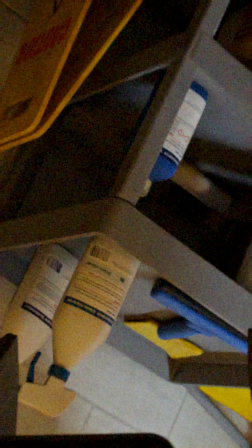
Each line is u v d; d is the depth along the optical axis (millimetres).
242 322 1469
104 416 1891
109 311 1445
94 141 1889
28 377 1399
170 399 1989
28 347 1577
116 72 1642
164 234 1400
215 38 2101
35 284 1585
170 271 1399
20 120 1499
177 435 1990
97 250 1468
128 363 1938
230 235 2029
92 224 1368
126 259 1475
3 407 206
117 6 1628
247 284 1631
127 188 1372
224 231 2045
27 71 1578
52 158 1885
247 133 1696
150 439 149
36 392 1391
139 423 1938
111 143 1913
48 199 1870
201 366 1886
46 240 1467
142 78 1676
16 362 227
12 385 218
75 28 1493
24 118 1488
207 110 1682
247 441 2008
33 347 1585
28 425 1792
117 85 1733
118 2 1642
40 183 1864
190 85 1463
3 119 1582
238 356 1770
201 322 1586
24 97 1535
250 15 1898
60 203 1885
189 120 1591
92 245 1473
